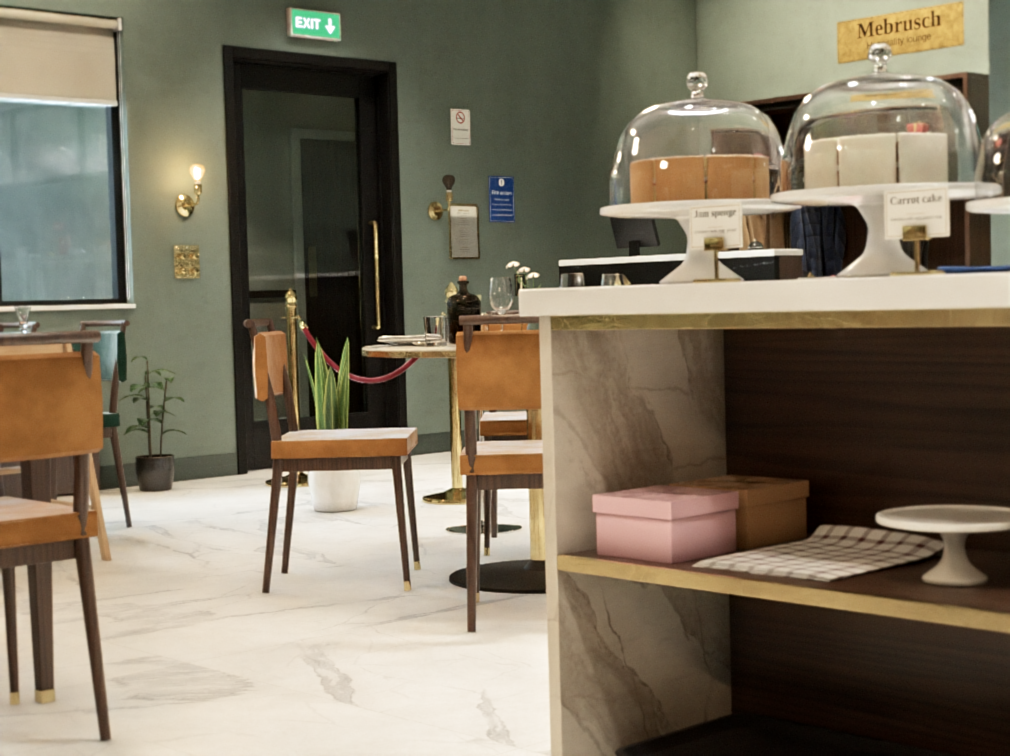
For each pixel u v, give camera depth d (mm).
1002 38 7676
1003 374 2379
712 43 11194
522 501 7282
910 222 2032
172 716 3607
